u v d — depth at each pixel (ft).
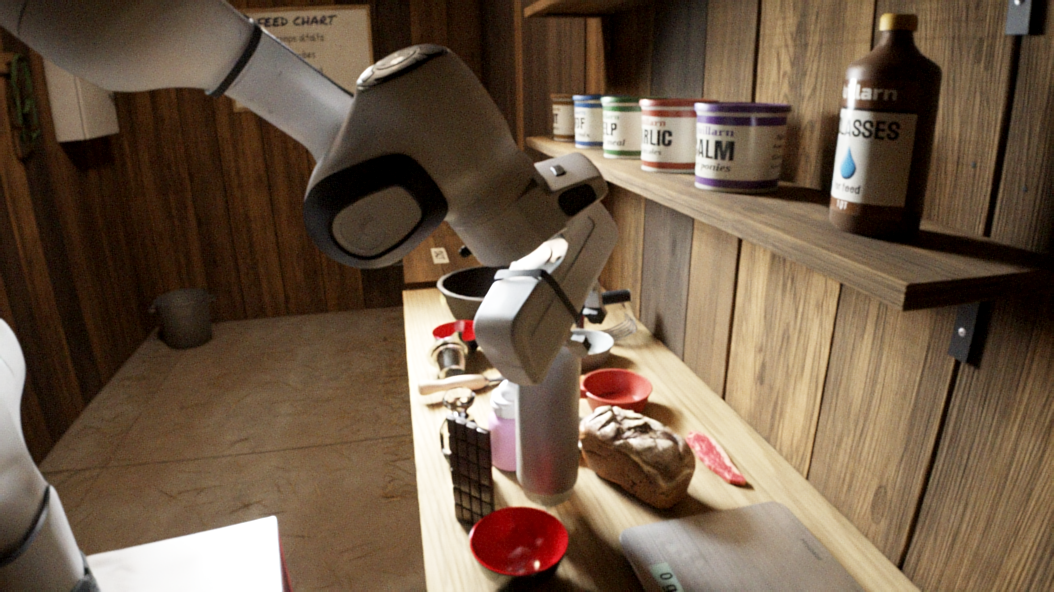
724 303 3.512
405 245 1.535
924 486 2.163
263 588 2.247
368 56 11.085
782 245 1.868
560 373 2.311
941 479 2.075
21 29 1.127
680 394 3.695
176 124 10.735
